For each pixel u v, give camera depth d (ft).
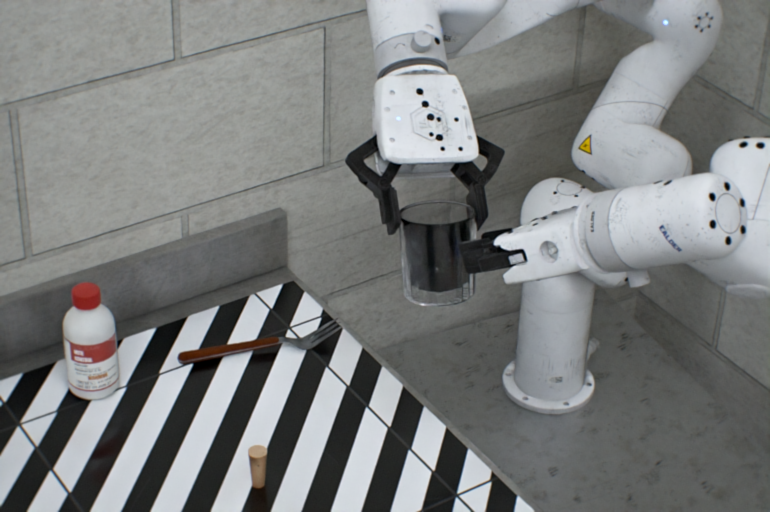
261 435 6.076
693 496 6.841
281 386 6.317
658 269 8.373
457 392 7.363
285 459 5.971
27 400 6.198
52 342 6.478
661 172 6.577
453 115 5.576
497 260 5.099
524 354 7.222
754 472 6.977
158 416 6.147
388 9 5.666
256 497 5.800
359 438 6.080
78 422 6.103
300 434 6.088
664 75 6.711
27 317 6.349
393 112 5.531
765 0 7.176
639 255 4.786
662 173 6.580
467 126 5.577
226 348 6.423
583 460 7.009
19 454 5.945
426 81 5.602
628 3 6.657
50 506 5.727
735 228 4.661
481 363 7.542
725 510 6.776
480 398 7.333
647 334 7.764
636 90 6.732
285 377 6.364
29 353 6.442
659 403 7.342
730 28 7.414
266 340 6.466
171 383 6.311
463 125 5.573
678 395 7.393
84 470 5.886
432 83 5.604
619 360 7.592
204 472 5.899
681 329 8.356
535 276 5.038
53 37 5.888
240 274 6.863
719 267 4.725
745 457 7.055
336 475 5.908
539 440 7.108
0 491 5.781
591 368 7.536
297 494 5.819
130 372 6.358
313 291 6.857
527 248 5.022
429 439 6.088
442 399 7.319
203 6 6.186
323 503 5.785
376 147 5.545
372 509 5.768
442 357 7.570
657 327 8.521
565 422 7.213
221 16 6.255
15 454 5.945
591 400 7.345
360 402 6.253
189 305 6.738
